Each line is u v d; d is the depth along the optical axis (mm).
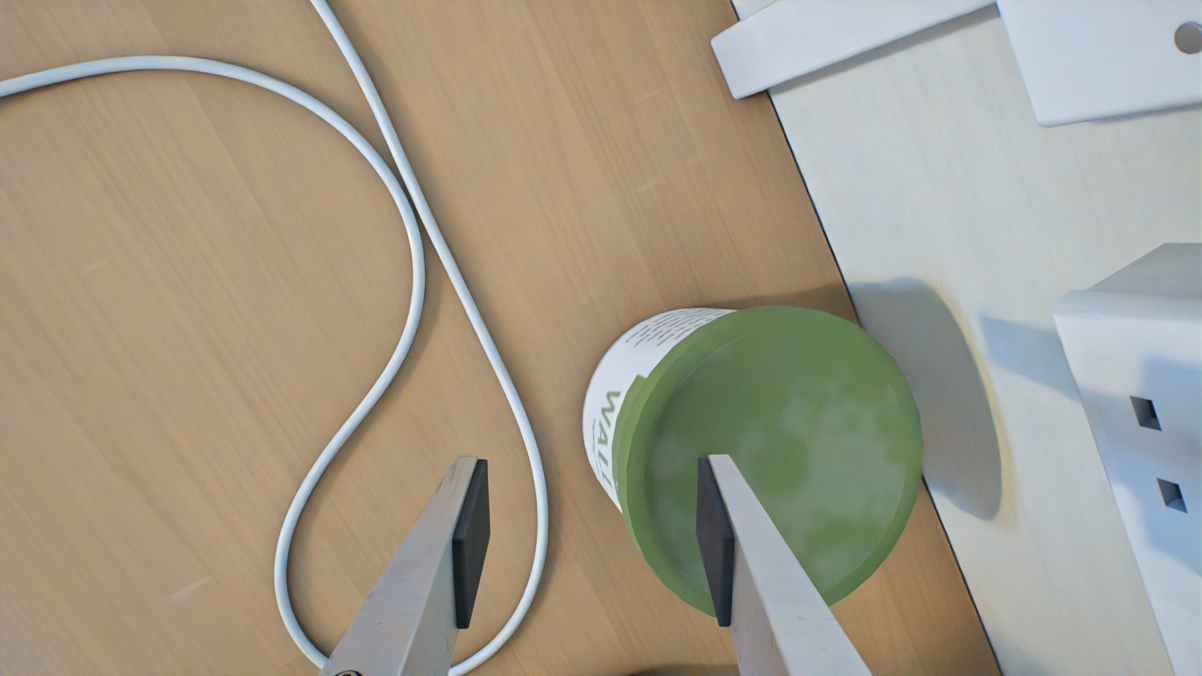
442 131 312
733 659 375
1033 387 283
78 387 292
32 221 282
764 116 344
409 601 113
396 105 307
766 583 117
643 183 335
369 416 319
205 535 310
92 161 284
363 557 326
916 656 400
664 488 263
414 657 106
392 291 315
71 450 294
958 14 210
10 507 292
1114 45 165
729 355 263
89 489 298
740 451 268
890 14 231
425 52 307
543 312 331
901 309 335
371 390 315
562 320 334
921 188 285
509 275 326
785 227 353
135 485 301
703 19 332
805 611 110
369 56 302
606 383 313
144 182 289
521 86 317
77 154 283
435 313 321
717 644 371
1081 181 222
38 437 291
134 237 291
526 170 322
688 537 267
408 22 304
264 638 320
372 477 323
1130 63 164
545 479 341
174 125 289
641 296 341
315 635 325
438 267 318
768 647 109
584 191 329
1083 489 286
